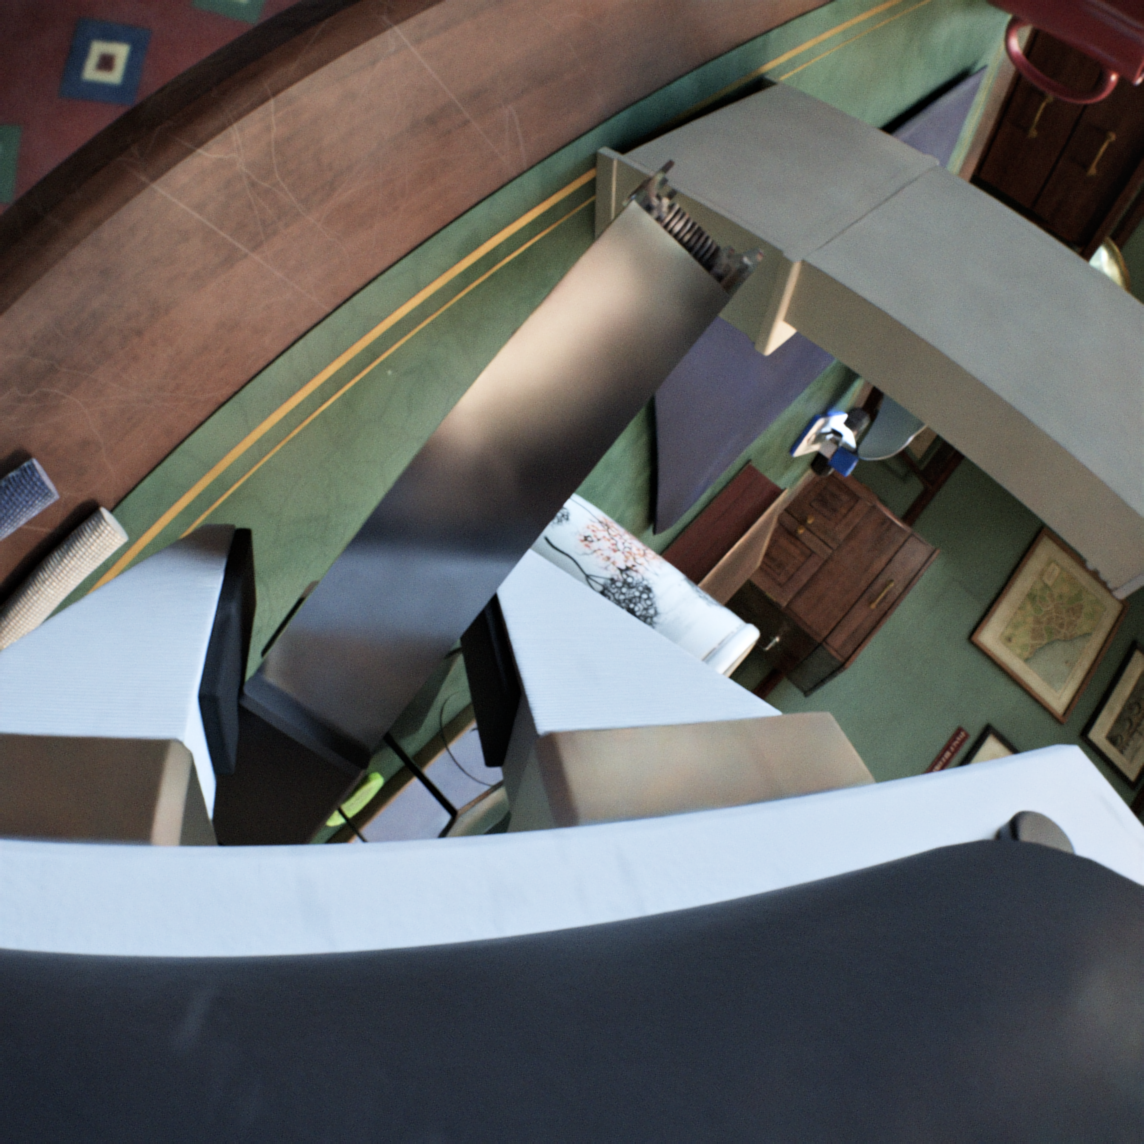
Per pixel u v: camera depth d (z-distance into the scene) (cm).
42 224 9.1
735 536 54.7
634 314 6.9
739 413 39.4
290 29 10.2
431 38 11.5
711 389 34.0
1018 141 112.9
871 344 15.5
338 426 18.0
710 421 37.2
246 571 7.1
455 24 11.6
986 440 14.6
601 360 6.9
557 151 16.4
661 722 6.2
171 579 6.3
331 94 11.0
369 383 17.8
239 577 6.7
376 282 15.4
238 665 6.5
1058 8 22.5
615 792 5.2
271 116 10.5
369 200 13.6
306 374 15.8
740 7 16.5
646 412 33.2
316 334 15.2
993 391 13.6
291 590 21.5
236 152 10.5
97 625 5.5
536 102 14.7
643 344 7.0
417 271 16.1
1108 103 90.4
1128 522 12.6
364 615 6.9
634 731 5.8
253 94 10.1
